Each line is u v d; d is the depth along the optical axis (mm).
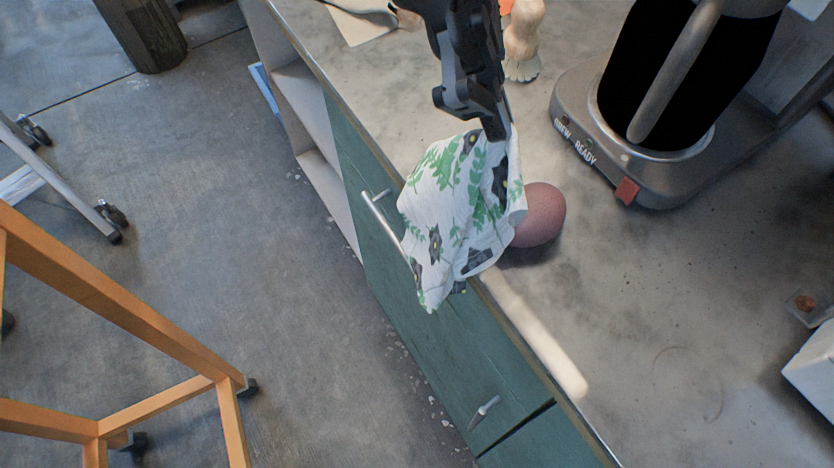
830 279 426
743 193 475
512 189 326
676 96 395
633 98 424
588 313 405
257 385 1250
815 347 351
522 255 434
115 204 1549
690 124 418
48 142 1662
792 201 471
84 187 1583
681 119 413
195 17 2076
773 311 409
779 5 336
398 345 1312
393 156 495
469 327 598
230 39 2000
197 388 1042
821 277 427
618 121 454
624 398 369
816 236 450
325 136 1113
